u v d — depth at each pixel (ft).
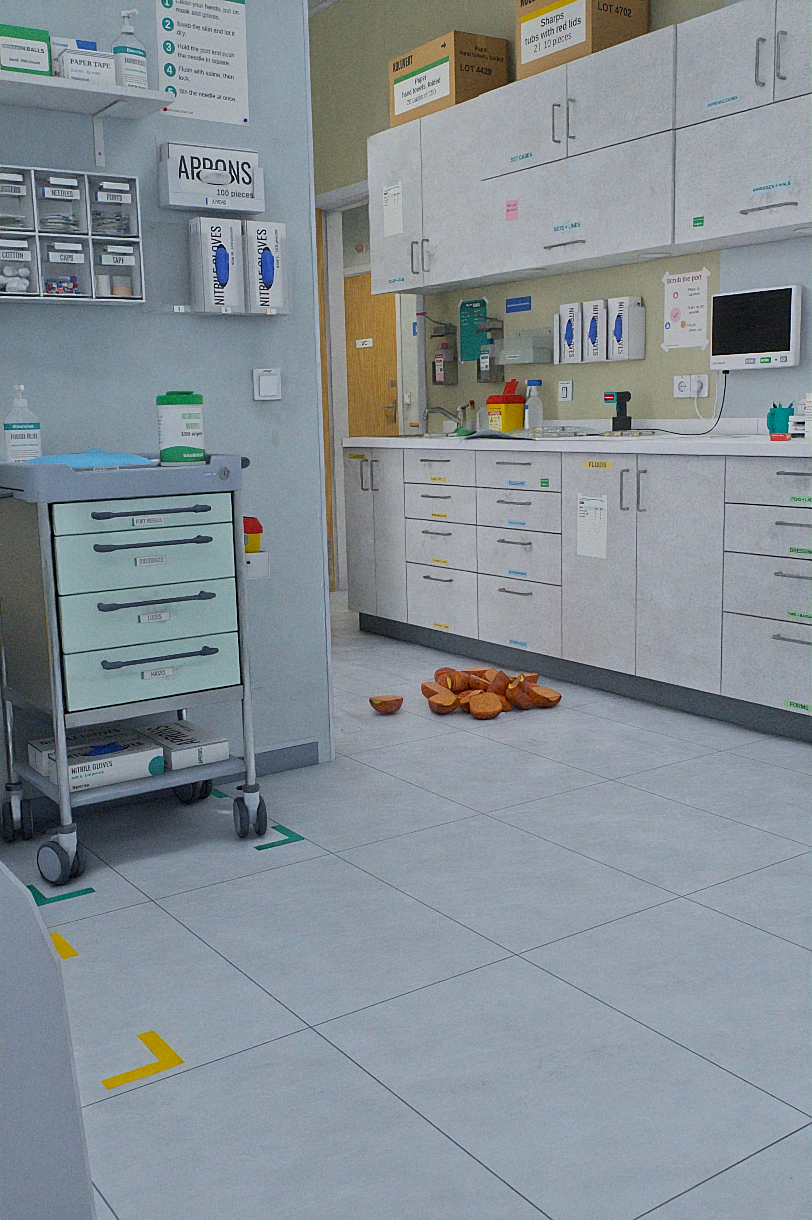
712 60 12.768
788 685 11.881
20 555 8.969
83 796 8.879
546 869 8.905
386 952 7.614
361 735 12.690
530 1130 5.708
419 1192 5.278
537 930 7.876
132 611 8.831
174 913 8.292
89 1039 6.645
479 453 15.474
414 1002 6.965
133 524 8.749
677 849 9.235
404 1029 6.665
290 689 11.452
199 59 10.174
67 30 9.539
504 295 17.648
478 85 16.632
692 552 12.705
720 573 12.426
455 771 11.354
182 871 9.049
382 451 17.307
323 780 11.182
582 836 9.564
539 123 14.984
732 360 13.965
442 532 16.336
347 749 12.181
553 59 14.820
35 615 8.838
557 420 16.956
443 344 18.696
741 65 12.475
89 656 8.689
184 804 10.598
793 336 13.257
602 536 13.791
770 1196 5.192
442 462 16.151
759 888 8.460
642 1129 5.693
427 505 16.550
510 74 16.988
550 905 8.264
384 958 7.532
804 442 11.421
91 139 9.752
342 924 8.045
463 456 15.757
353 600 18.439
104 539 8.642
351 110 20.332
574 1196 5.225
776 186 12.294
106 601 8.709
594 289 16.123
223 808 10.464
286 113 10.687
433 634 17.135
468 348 18.481
